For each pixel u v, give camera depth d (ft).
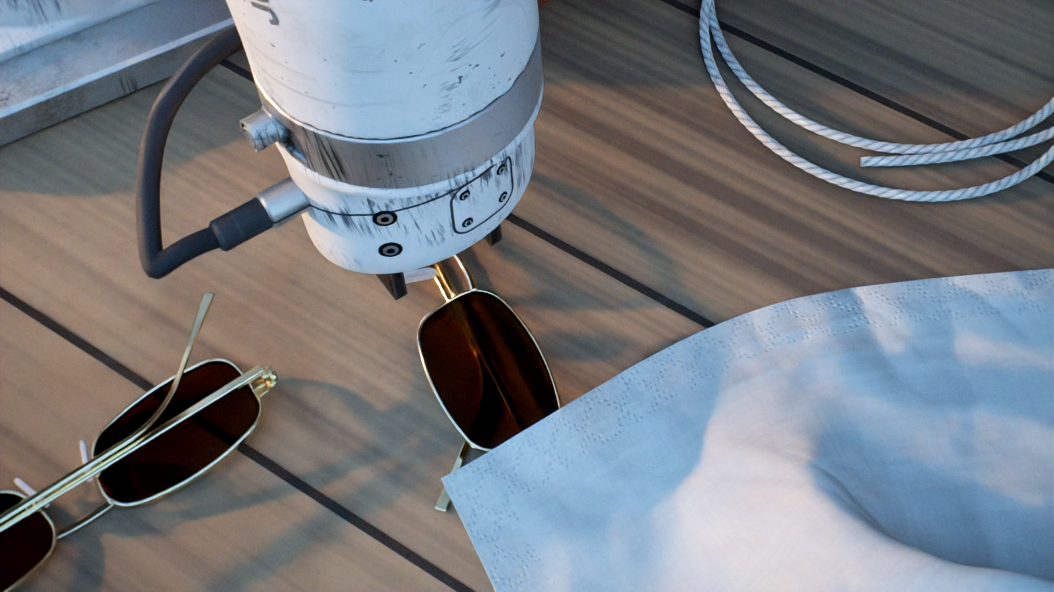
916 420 1.579
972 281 1.684
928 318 1.655
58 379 1.609
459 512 1.486
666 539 1.496
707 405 1.587
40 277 1.685
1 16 1.785
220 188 1.759
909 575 1.347
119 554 1.494
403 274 1.518
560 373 1.617
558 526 1.498
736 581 1.440
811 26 1.914
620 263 1.700
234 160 1.783
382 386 1.606
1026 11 1.931
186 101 1.836
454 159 1.281
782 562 1.417
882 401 1.590
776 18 1.921
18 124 1.775
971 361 1.624
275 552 1.496
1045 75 1.868
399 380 1.611
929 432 1.571
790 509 1.448
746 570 1.440
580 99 1.841
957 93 1.850
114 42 1.815
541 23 1.914
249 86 1.850
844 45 1.895
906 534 1.491
